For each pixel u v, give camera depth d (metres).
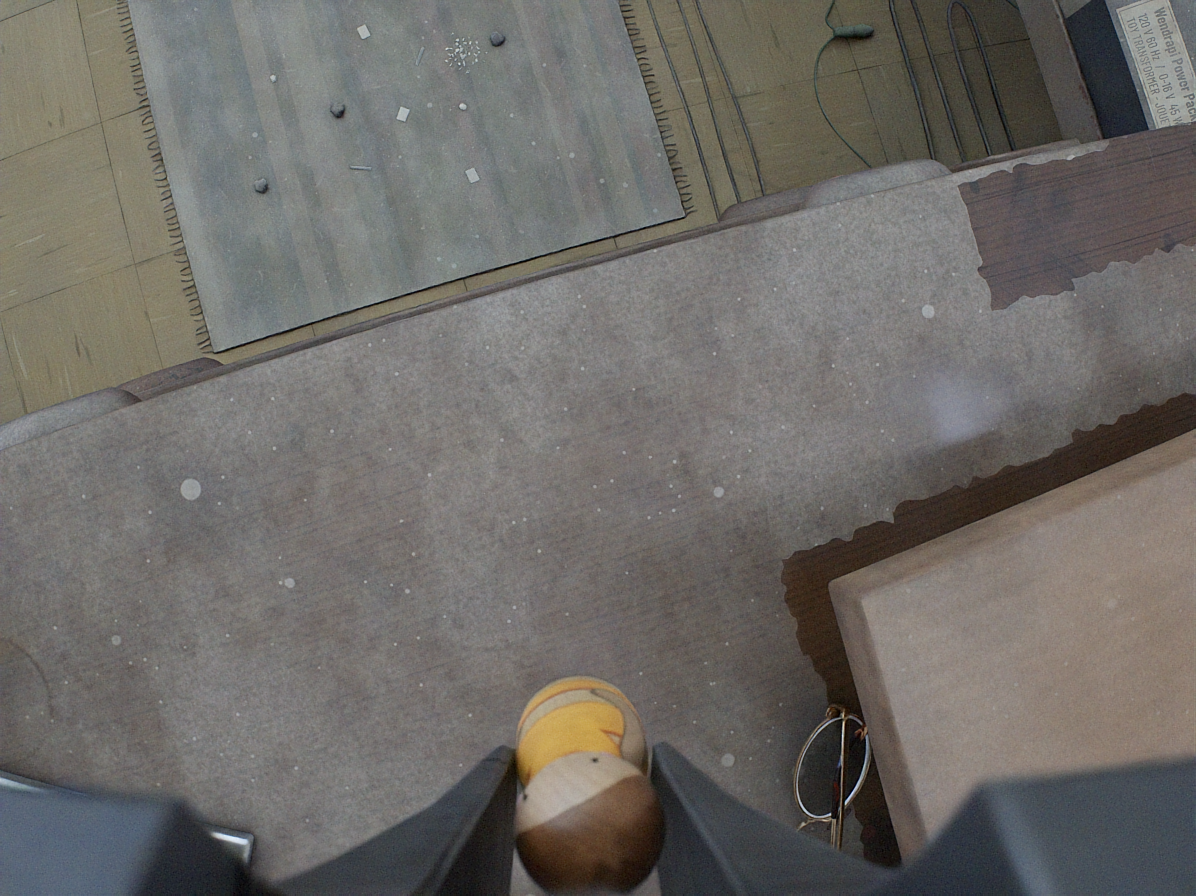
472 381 0.335
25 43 1.108
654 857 0.103
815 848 0.080
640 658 0.347
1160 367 0.371
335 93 1.161
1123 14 0.502
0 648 0.317
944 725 0.257
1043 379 0.363
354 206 1.171
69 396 1.137
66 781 0.321
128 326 1.144
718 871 0.079
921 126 1.267
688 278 0.344
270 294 1.161
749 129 1.236
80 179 1.128
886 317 0.354
